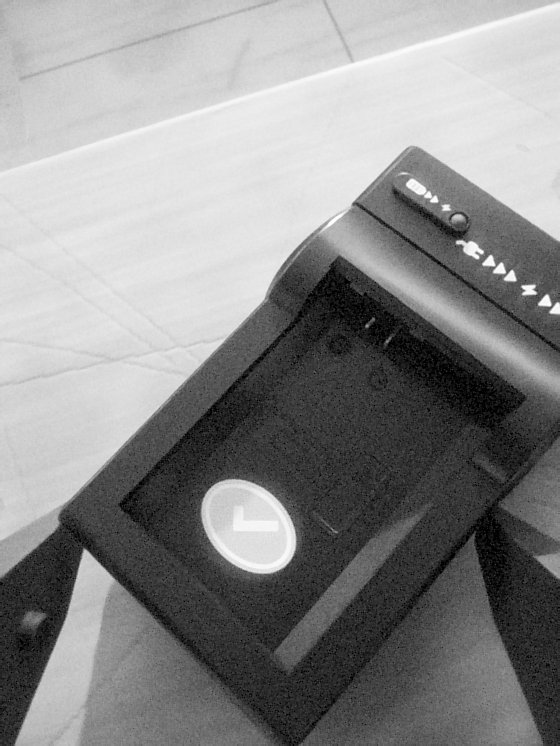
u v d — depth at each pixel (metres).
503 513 0.116
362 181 0.165
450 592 0.133
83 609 0.137
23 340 0.158
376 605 0.099
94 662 0.134
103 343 0.156
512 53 0.175
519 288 0.113
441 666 0.129
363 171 0.166
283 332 0.115
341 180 0.166
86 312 0.159
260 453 0.115
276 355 0.117
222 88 1.300
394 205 0.120
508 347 0.106
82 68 1.344
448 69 0.175
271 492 0.113
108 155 0.174
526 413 0.102
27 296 0.162
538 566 0.098
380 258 0.113
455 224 0.116
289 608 0.107
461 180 0.121
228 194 0.167
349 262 0.112
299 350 0.120
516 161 0.164
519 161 0.164
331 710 0.128
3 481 0.147
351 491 0.112
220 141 0.172
